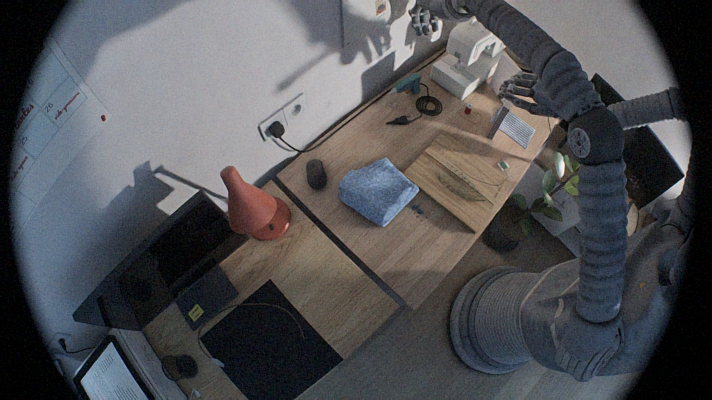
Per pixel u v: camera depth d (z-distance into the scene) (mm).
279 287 877
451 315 1449
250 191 611
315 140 1101
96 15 284
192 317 816
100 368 585
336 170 1034
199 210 585
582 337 401
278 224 937
